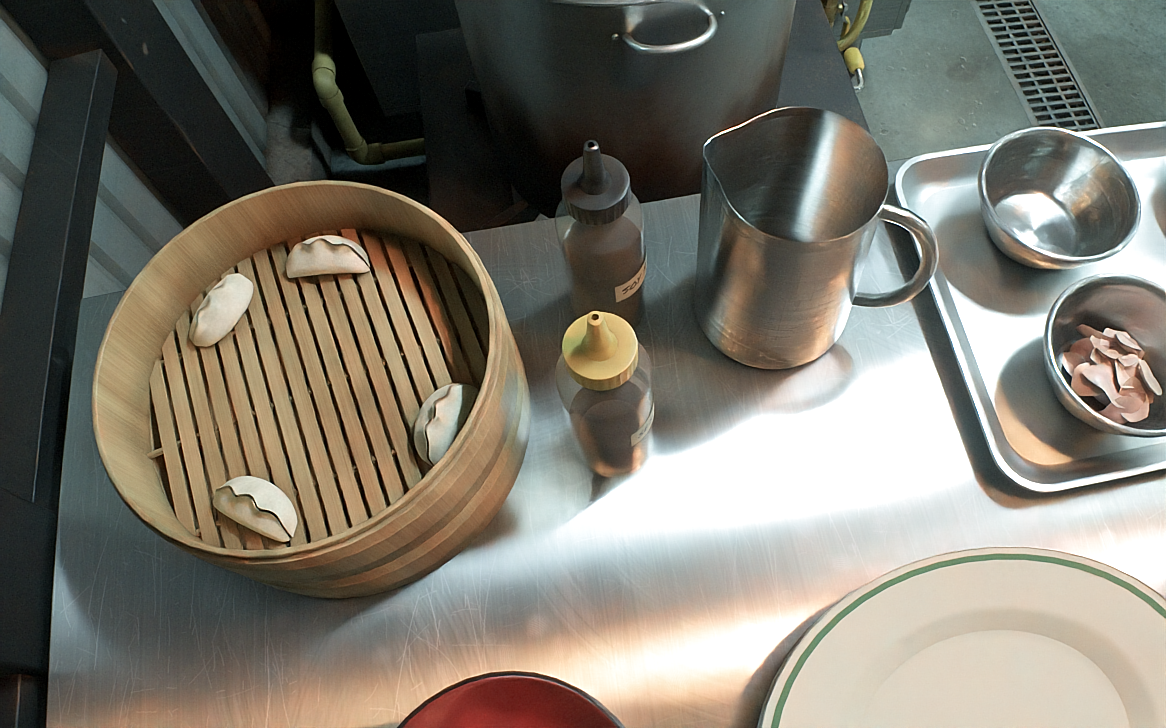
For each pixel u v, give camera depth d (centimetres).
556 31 78.6
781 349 60.6
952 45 179.7
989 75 175.7
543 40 80.4
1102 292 60.6
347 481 53.9
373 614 58.4
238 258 61.1
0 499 62.8
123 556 61.1
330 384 57.2
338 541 47.0
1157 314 59.9
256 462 54.9
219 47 148.8
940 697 51.7
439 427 53.0
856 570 57.6
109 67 93.4
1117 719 50.3
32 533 66.1
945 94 174.2
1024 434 60.8
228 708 56.3
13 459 71.4
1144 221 67.5
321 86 145.8
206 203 120.4
